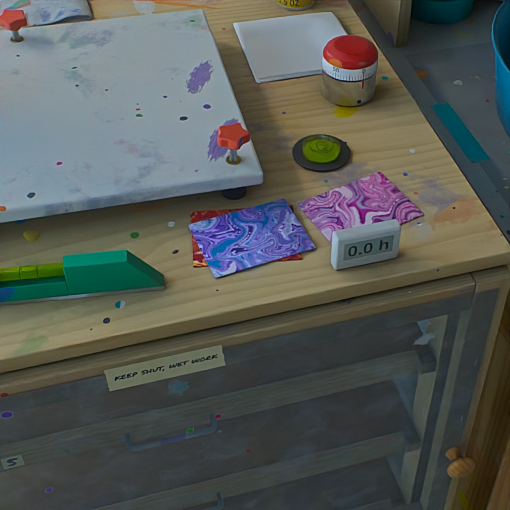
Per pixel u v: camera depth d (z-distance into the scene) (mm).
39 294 802
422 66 1219
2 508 1035
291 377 983
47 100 949
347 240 820
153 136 912
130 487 1058
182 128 923
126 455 1089
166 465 1080
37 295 803
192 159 889
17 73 981
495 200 1029
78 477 1066
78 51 1015
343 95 1018
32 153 887
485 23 1303
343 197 917
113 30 1049
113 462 1081
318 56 1097
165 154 893
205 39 1042
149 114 938
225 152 898
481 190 1041
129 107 945
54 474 1068
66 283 800
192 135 915
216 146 904
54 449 915
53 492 1051
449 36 1275
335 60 995
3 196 841
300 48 1109
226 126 872
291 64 1084
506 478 1218
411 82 1192
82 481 1062
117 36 1040
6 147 892
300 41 1119
